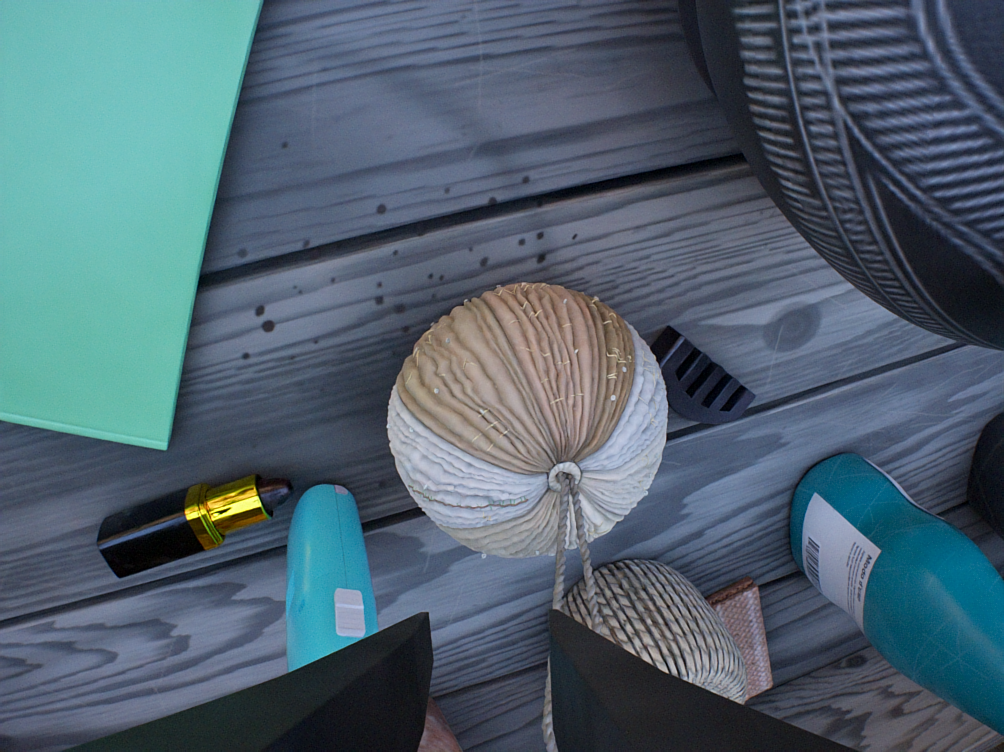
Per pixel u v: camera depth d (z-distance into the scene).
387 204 0.230
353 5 0.201
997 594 0.247
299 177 0.219
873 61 0.112
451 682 0.331
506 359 0.195
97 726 0.288
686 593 0.299
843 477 0.316
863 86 0.115
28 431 0.227
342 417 0.258
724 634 0.284
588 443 0.197
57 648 0.266
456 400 0.196
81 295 0.205
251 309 0.232
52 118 0.182
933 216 0.124
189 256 0.210
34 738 0.282
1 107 0.177
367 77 0.211
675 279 0.270
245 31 0.187
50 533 0.245
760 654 0.372
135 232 0.202
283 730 0.065
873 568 0.284
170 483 0.250
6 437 0.226
